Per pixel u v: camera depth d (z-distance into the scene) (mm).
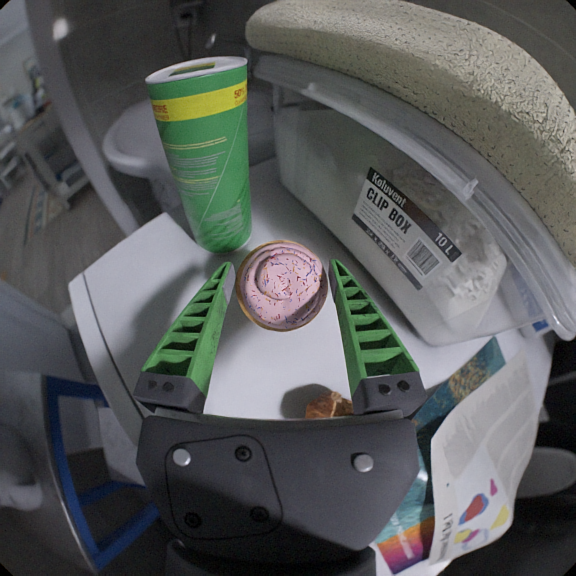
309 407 156
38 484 118
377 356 86
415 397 68
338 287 122
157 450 53
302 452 55
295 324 143
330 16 74
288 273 127
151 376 77
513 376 192
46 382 239
